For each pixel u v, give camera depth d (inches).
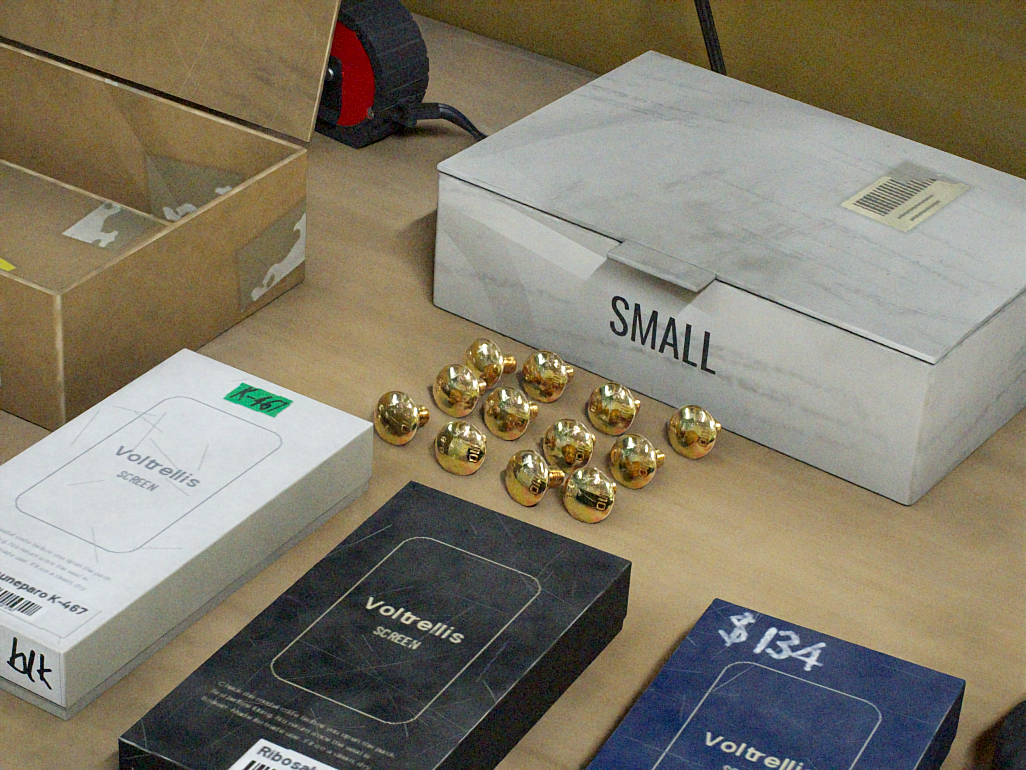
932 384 35.30
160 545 32.66
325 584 32.14
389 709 30.09
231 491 33.79
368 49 43.94
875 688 30.95
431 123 46.15
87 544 32.58
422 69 44.69
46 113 42.51
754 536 35.53
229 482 33.97
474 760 30.21
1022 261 37.56
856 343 35.72
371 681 30.53
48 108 42.43
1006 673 33.17
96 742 30.98
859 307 36.10
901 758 29.84
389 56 44.04
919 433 35.70
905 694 30.88
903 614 34.15
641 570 34.69
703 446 36.90
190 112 40.69
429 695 30.36
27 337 36.16
